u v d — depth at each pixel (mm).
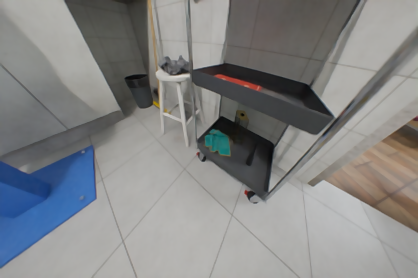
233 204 516
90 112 689
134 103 1195
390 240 429
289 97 379
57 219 383
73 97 596
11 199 347
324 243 416
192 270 343
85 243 356
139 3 825
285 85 447
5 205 340
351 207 530
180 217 456
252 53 503
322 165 514
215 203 513
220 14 510
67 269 307
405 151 957
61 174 513
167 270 337
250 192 506
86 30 794
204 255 374
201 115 919
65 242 350
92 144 699
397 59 117
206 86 349
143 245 375
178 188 550
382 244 418
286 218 481
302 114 208
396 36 249
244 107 673
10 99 425
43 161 566
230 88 294
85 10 755
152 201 490
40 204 410
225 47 526
